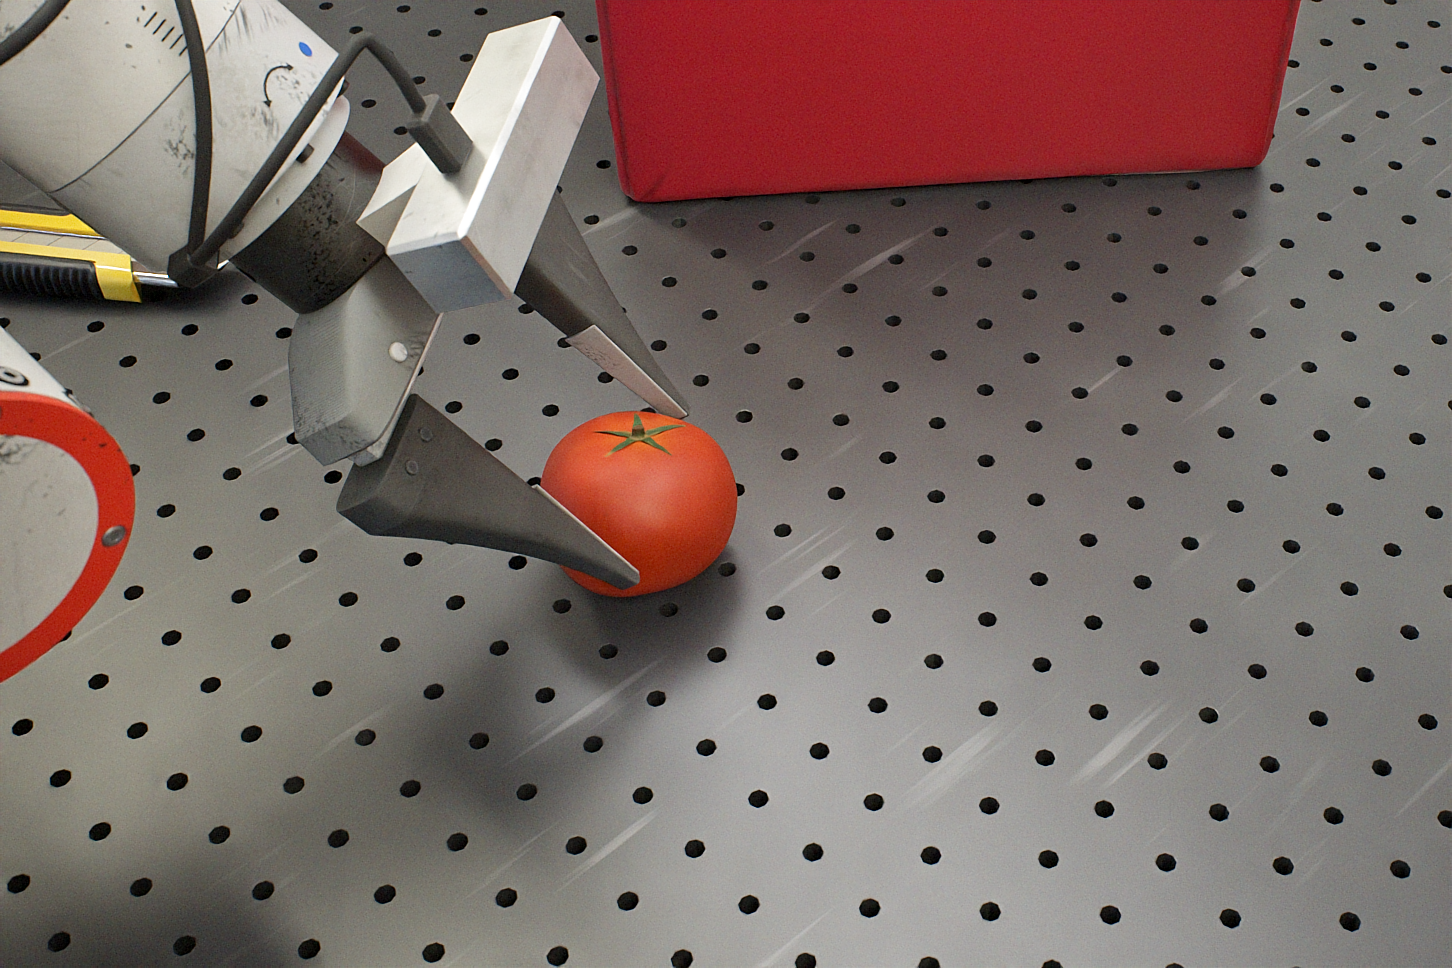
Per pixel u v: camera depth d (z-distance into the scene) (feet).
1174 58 2.439
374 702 1.942
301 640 1.994
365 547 2.085
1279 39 2.443
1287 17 2.421
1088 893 1.817
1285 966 1.770
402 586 2.049
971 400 2.278
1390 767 1.932
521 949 1.755
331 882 1.797
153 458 2.166
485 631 2.010
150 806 1.847
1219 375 2.323
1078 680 1.993
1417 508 2.180
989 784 1.899
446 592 2.045
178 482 2.142
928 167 2.516
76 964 1.729
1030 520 2.147
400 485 1.683
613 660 1.990
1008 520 2.146
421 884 1.798
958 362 2.323
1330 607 2.074
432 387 2.262
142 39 1.519
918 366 2.316
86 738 1.899
